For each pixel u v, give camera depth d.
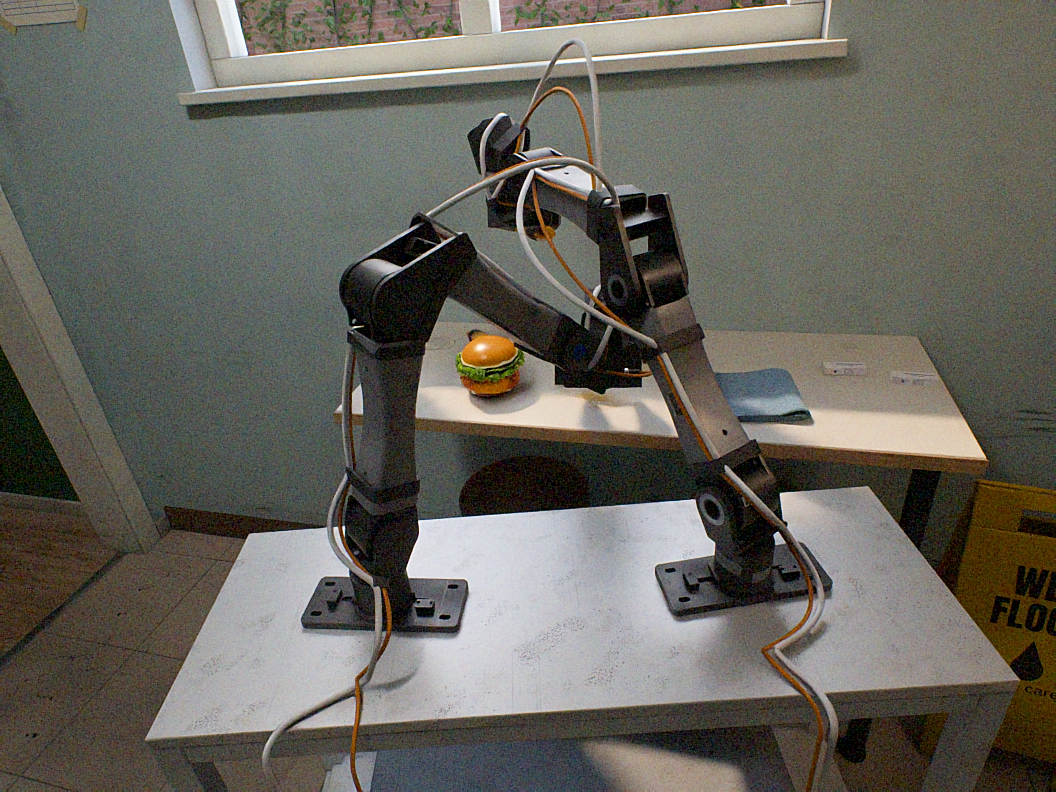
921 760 1.289
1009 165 1.060
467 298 0.676
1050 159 1.042
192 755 0.682
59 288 1.720
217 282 1.598
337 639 0.757
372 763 1.149
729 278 1.268
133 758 1.437
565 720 0.660
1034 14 0.962
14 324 1.670
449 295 0.669
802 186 1.155
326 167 1.375
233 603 0.821
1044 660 1.167
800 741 1.118
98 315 1.757
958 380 1.248
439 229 0.708
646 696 0.660
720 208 1.209
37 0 1.360
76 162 1.534
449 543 0.883
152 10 1.308
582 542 0.862
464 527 0.908
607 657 0.704
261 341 1.652
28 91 1.474
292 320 1.594
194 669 0.738
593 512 0.912
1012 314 1.167
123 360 1.816
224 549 2.015
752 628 0.721
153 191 1.518
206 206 1.500
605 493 1.602
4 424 2.101
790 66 1.073
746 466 0.732
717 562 0.760
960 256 1.144
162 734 0.670
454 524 0.916
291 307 1.576
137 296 1.688
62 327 1.719
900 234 1.152
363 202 1.392
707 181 1.192
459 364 1.144
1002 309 1.167
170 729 0.674
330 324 1.570
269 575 0.859
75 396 1.765
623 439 1.033
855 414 1.015
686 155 1.180
